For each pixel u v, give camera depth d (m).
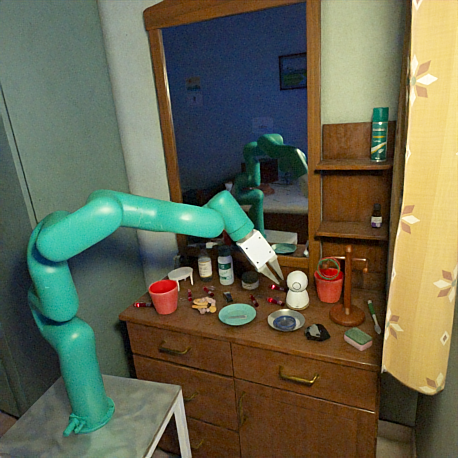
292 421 1.174
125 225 0.873
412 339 0.721
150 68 1.454
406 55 0.704
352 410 1.070
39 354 1.485
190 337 1.236
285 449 1.228
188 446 1.180
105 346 1.594
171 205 0.876
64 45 1.308
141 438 0.944
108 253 1.578
